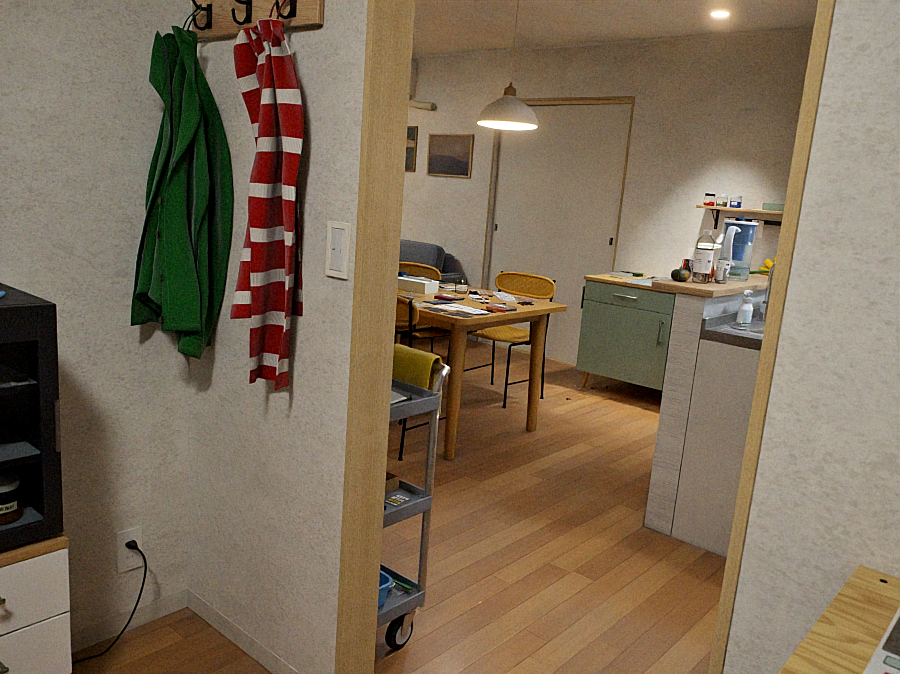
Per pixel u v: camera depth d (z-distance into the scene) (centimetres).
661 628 233.6
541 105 585.7
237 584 206.0
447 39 574.8
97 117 179.6
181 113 179.9
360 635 181.3
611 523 306.0
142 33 183.8
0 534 147.4
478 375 529.6
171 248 180.8
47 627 157.1
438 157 651.2
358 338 162.0
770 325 104.3
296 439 181.1
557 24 494.8
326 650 182.0
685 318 284.5
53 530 155.2
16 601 151.2
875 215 95.1
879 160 94.2
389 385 172.2
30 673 156.3
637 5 430.5
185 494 218.0
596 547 284.1
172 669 197.2
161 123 184.8
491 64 605.1
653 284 290.6
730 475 279.3
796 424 104.1
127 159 186.9
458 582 251.4
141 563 210.5
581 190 565.2
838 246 98.3
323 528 177.7
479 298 391.8
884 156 93.8
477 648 216.2
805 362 102.5
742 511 109.6
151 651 203.8
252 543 198.8
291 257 168.8
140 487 206.7
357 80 154.4
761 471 108.0
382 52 151.9
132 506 205.9
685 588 258.9
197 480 214.4
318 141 164.4
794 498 105.3
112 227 187.3
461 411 442.1
